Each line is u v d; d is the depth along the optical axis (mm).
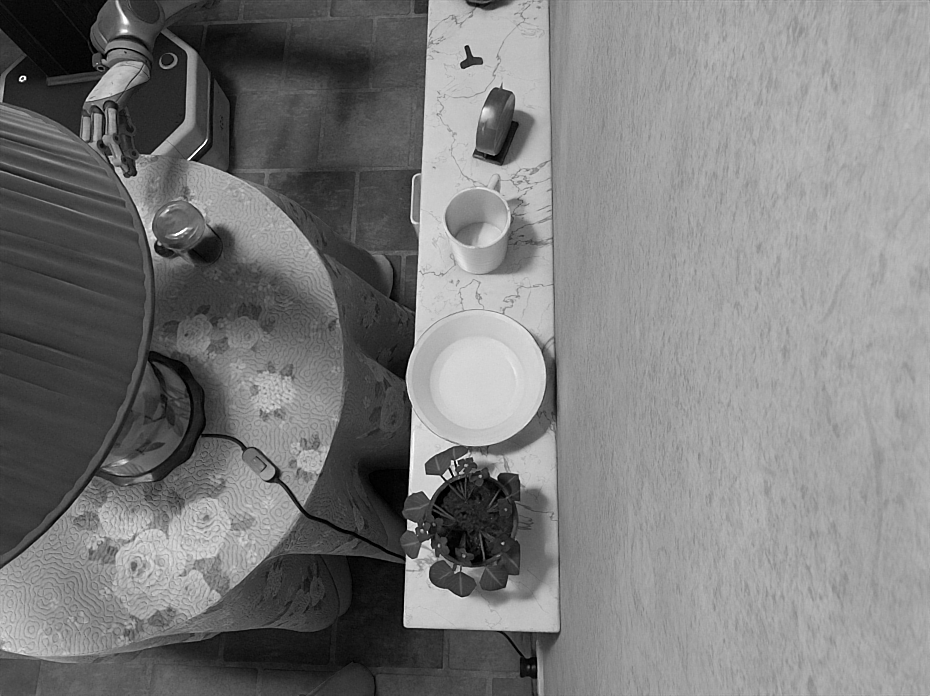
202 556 957
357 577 1624
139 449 900
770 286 150
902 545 100
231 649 1600
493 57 991
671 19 243
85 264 543
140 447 897
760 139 156
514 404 833
